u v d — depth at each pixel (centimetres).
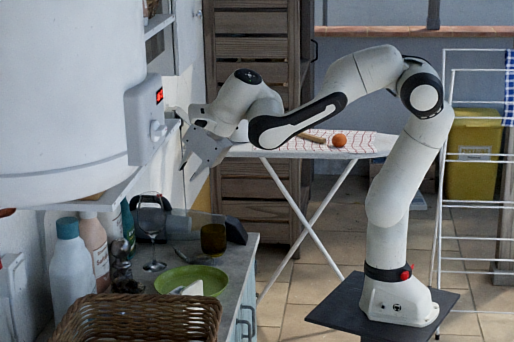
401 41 532.1
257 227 437.1
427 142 207.3
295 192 427.3
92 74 123.6
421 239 461.5
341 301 234.6
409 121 210.0
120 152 131.3
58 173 124.7
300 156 336.7
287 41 400.9
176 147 352.3
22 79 118.5
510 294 398.1
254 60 445.2
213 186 431.8
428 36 527.4
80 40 120.8
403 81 200.5
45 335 203.2
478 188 509.9
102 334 185.9
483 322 373.2
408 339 214.3
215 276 229.6
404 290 221.9
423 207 501.8
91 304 183.9
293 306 390.9
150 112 134.9
